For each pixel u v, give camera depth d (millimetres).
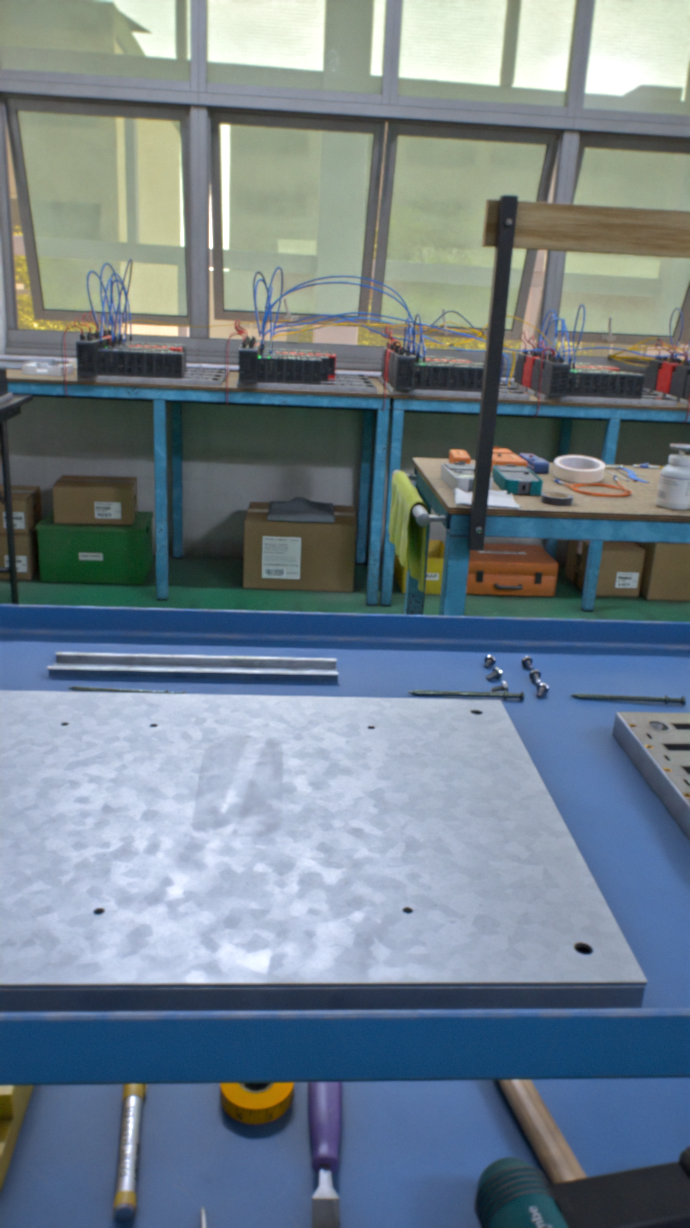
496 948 434
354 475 4118
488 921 452
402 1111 793
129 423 3985
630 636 877
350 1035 385
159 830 512
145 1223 688
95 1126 764
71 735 613
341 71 4828
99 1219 689
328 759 599
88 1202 701
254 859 491
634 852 552
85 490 3675
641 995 420
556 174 3840
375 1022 384
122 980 402
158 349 3471
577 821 581
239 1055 385
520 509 1663
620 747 681
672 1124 794
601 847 555
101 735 615
